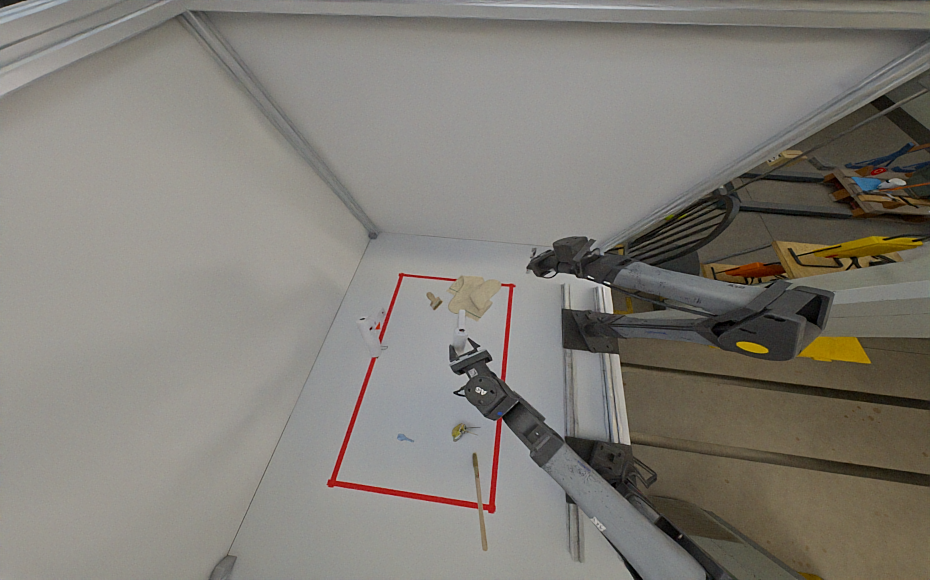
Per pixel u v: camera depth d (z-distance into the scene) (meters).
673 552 0.190
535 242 0.792
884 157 2.102
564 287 0.710
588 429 0.560
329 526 0.485
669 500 1.113
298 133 0.425
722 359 1.436
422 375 0.620
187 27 0.270
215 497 0.419
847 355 1.122
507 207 0.599
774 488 1.151
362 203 0.662
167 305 0.302
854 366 1.410
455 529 0.481
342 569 0.456
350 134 0.422
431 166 0.480
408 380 0.615
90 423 0.255
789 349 0.237
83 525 0.263
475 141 0.406
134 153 0.251
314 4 0.238
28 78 0.177
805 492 1.143
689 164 0.403
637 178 0.449
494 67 0.291
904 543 1.057
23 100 0.188
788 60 0.253
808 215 1.970
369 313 0.703
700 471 1.184
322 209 0.559
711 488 1.153
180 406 0.338
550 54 0.272
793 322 0.217
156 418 0.312
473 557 0.462
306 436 0.559
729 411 1.306
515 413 0.324
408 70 0.306
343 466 0.531
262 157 0.391
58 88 0.201
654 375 1.397
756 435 1.253
